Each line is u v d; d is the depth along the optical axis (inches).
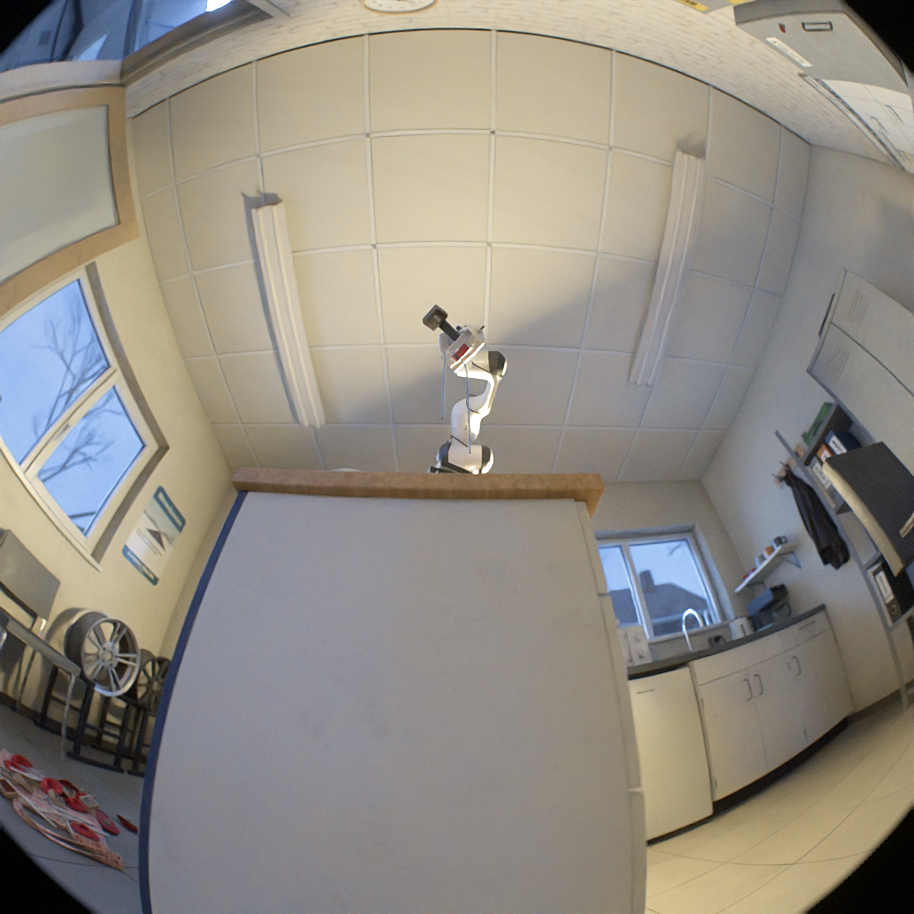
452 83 47.01
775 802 18.05
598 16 26.06
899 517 17.09
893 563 15.19
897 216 20.36
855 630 37.30
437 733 11.49
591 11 24.96
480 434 104.03
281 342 83.03
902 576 25.97
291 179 59.21
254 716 11.23
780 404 74.91
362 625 15.19
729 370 86.07
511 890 5.78
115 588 56.80
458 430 54.47
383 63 43.50
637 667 50.48
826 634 44.51
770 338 76.65
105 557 55.44
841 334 38.64
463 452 54.67
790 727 32.48
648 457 109.23
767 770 27.77
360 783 9.62
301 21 28.09
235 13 20.86
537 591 16.54
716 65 27.70
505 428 102.55
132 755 41.36
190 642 13.33
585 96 46.61
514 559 17.99
